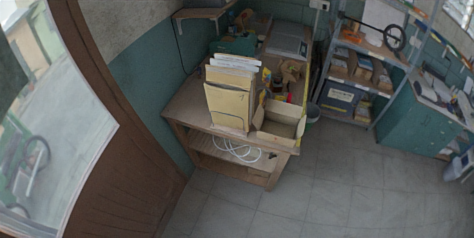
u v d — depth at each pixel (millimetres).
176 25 809
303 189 1312
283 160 804
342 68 1287
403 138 1183
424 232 655
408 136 1133
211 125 795
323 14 1252
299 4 1327
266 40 1269
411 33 930
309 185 1327
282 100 772
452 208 581
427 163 1155
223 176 1444
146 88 744
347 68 1267
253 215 1217
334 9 1217
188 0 717
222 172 1337
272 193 1321
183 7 780
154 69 761
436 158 1129
